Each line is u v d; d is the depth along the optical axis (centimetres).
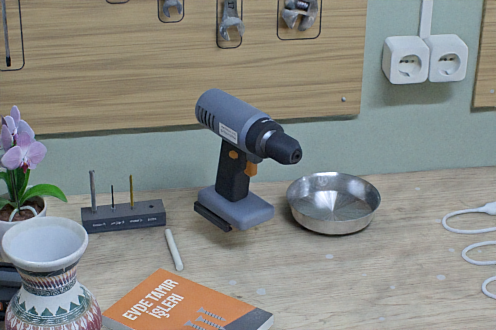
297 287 155.3
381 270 159.3
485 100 179.9
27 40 161.4
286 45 168.9
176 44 165.8
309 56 170.5
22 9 158.8
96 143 173.4
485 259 162.0
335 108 176.0
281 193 178.2
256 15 165.6
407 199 177.1
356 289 155.1
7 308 137.0
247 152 150.8
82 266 159.0
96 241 164.9
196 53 167.1
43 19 160.2
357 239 166.5
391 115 179.9
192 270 158.6
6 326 135.7
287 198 169.1
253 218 156.1
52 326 132.5
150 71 167.3
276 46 168.7
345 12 167.7
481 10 172.8
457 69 172.3
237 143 150.0
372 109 178.7
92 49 163.9
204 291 151.1
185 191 178.3
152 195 177.0
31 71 164.0
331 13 167.5
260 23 166.4
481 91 178.9
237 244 164.8
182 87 169.6
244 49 168.1
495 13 172.0
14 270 148.8
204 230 168.1
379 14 170.3
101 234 166.6
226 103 152.5
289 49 169.4
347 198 174.8
